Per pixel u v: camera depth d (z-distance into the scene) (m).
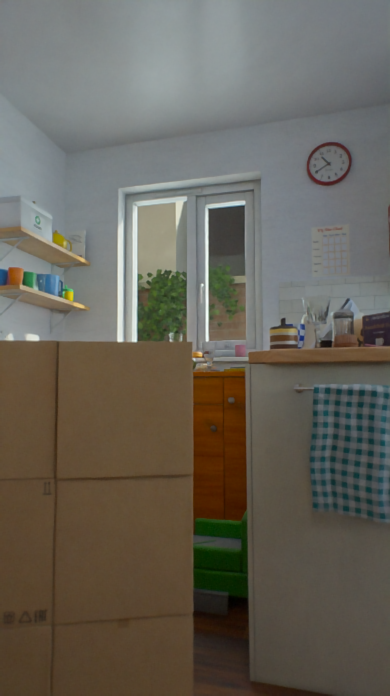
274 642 1.204
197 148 2.832
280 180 2.683
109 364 0.852
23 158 2.625
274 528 1.223
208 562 1.591
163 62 2.213
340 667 1.160
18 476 0.824
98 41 2.080
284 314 2.618
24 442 0.829
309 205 2.630
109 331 2.901
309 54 2.168
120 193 2.982
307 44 2.105
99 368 0.849
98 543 0.831
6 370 0.834
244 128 2.762
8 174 2.491
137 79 2.335
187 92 2.438
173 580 0.842
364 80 2.359
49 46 2.112
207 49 2.130
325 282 2.571
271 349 1.333
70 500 0.831
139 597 0.833
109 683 0.818
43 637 0.807
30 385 0.837
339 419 1.153
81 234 2.888
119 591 0.830
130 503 0.843
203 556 1.597
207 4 1.882
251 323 2.802
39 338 2.728
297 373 1.235
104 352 0.852
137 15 1.936
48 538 0.823
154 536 0.844
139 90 2.421
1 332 2.383
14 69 2.266
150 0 1.863
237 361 2.645
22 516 0.820
